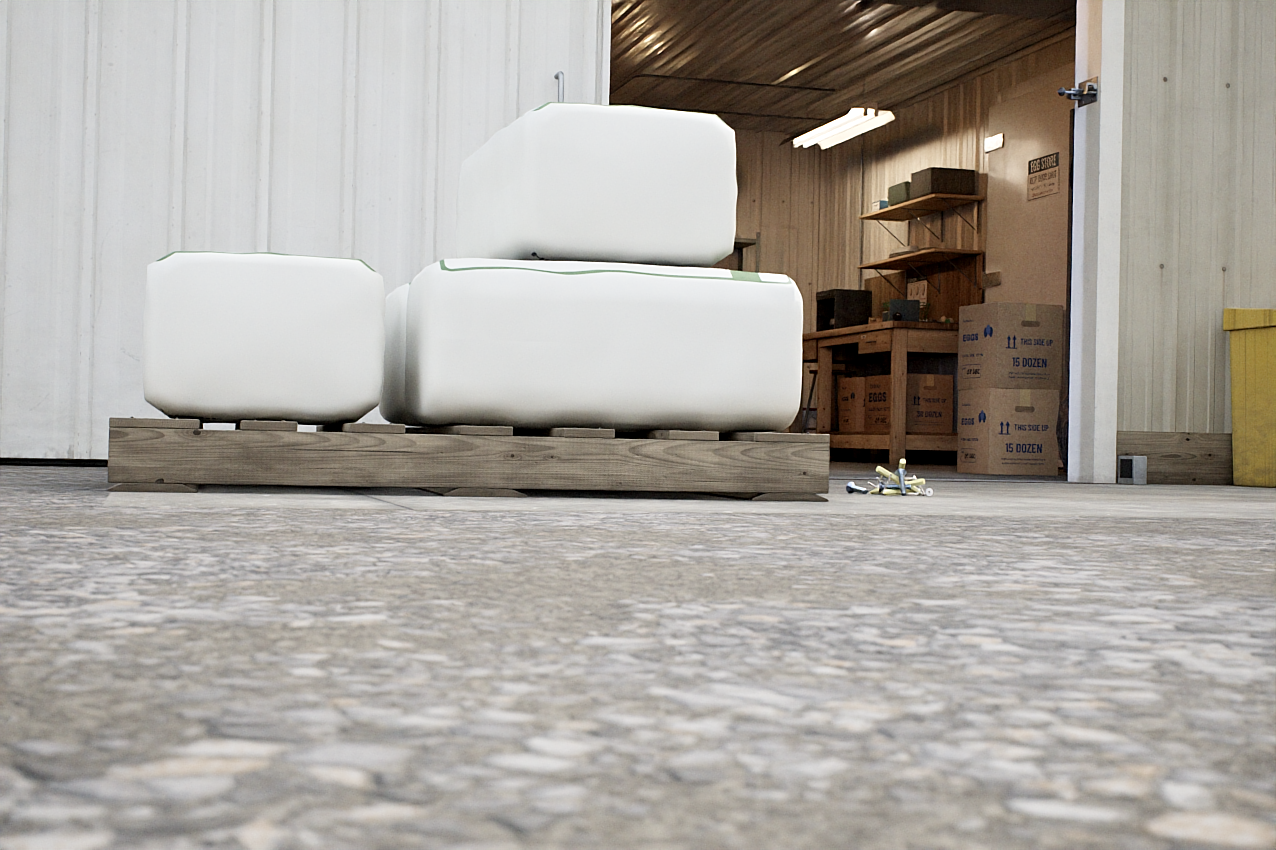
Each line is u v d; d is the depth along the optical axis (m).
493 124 4.971
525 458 2.951
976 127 10.737
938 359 11.171
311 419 3.044
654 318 3.075
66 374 4.658
